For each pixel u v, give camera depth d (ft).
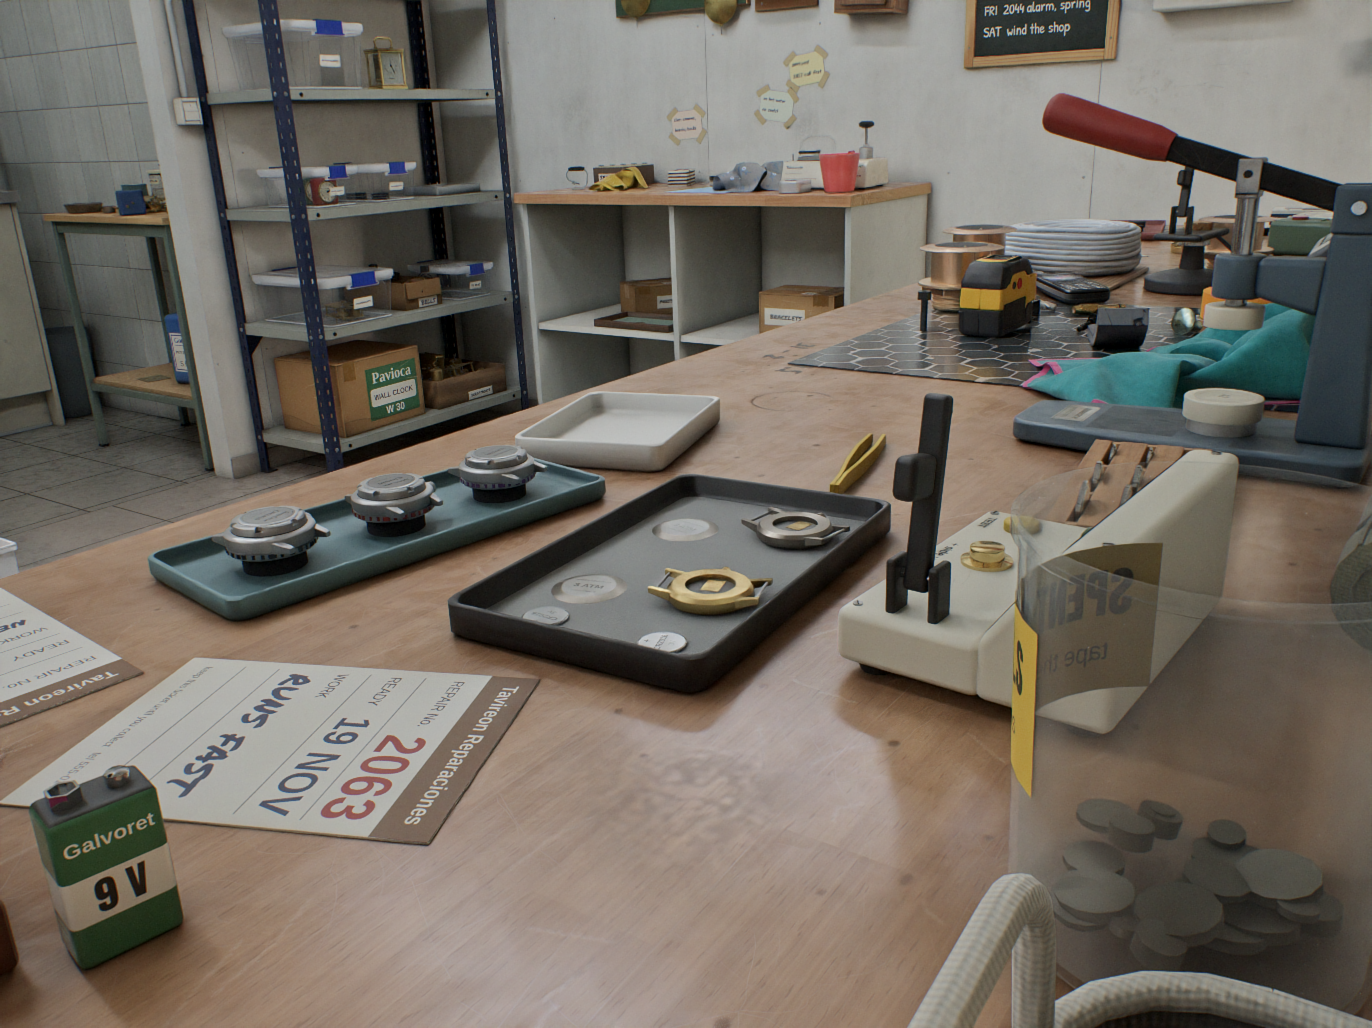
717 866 1.057
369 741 1.291
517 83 13.136
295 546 1.752
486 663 1.475
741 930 0.973
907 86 10.572
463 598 1.572
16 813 1.185
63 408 15.303
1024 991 0.610
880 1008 0.882
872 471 2.209
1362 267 1.964
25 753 1.301
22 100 14.913
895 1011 0.879
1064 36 9.662
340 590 1.730
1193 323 3.332
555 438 2.478
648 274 12.799
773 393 2.866
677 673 1.366
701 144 11.990
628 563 1.754
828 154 9.854
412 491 1.901
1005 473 2.166
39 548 10.454
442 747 1.272
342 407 11.922
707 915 0.992
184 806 1.179
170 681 1.453
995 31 9.965
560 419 2.527
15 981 0.947
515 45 12.995
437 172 13.884
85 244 15.065
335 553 1.846
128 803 0.945
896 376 3.000
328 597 1.705
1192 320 3.333
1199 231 4.075
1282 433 2.169
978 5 9.983
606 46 12.307
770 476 2.202
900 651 1.347
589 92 12.605
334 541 1.901
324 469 12.586
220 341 11.965
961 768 1.200
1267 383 2.538
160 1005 0.914
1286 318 2.559
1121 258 4.462
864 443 2.326
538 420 2.689
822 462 2.279
